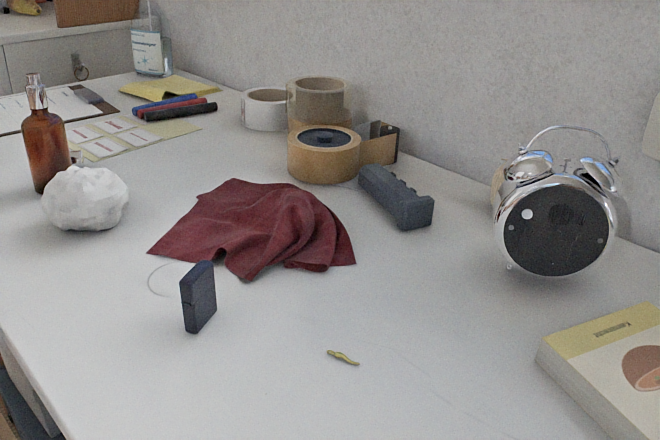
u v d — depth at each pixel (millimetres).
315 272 556
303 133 777
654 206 646
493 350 464
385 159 791
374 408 402
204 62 1247
